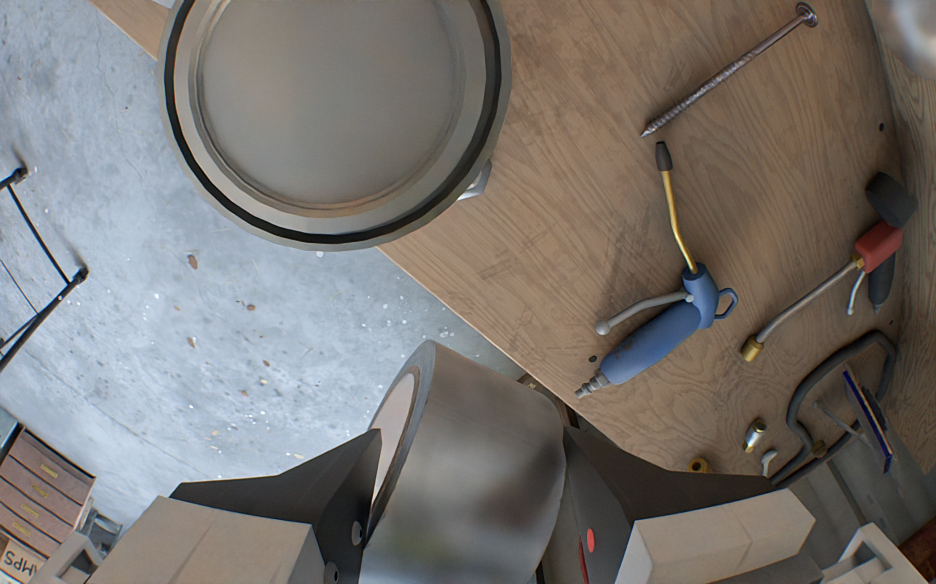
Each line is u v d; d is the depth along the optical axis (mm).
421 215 130
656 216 269
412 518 99
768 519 58
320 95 107
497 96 110
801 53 195
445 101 111
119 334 1386
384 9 95
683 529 61
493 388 135
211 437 1791
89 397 1620
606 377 327
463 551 101
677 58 206
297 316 1385
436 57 104
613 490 79
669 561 54
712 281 282
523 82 216
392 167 122
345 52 101
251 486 79
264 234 128
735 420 432
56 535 1617
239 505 71
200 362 1492
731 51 200
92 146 941
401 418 185
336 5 92
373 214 126
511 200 259
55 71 765
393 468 111
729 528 58
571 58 208
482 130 119
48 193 994
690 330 299
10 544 1280
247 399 1627
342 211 126
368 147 118
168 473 2027
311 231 128
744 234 280
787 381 400
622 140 238
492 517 106
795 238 284
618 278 298
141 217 1111
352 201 128
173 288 1281
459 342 1493
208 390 1589
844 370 408
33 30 657
